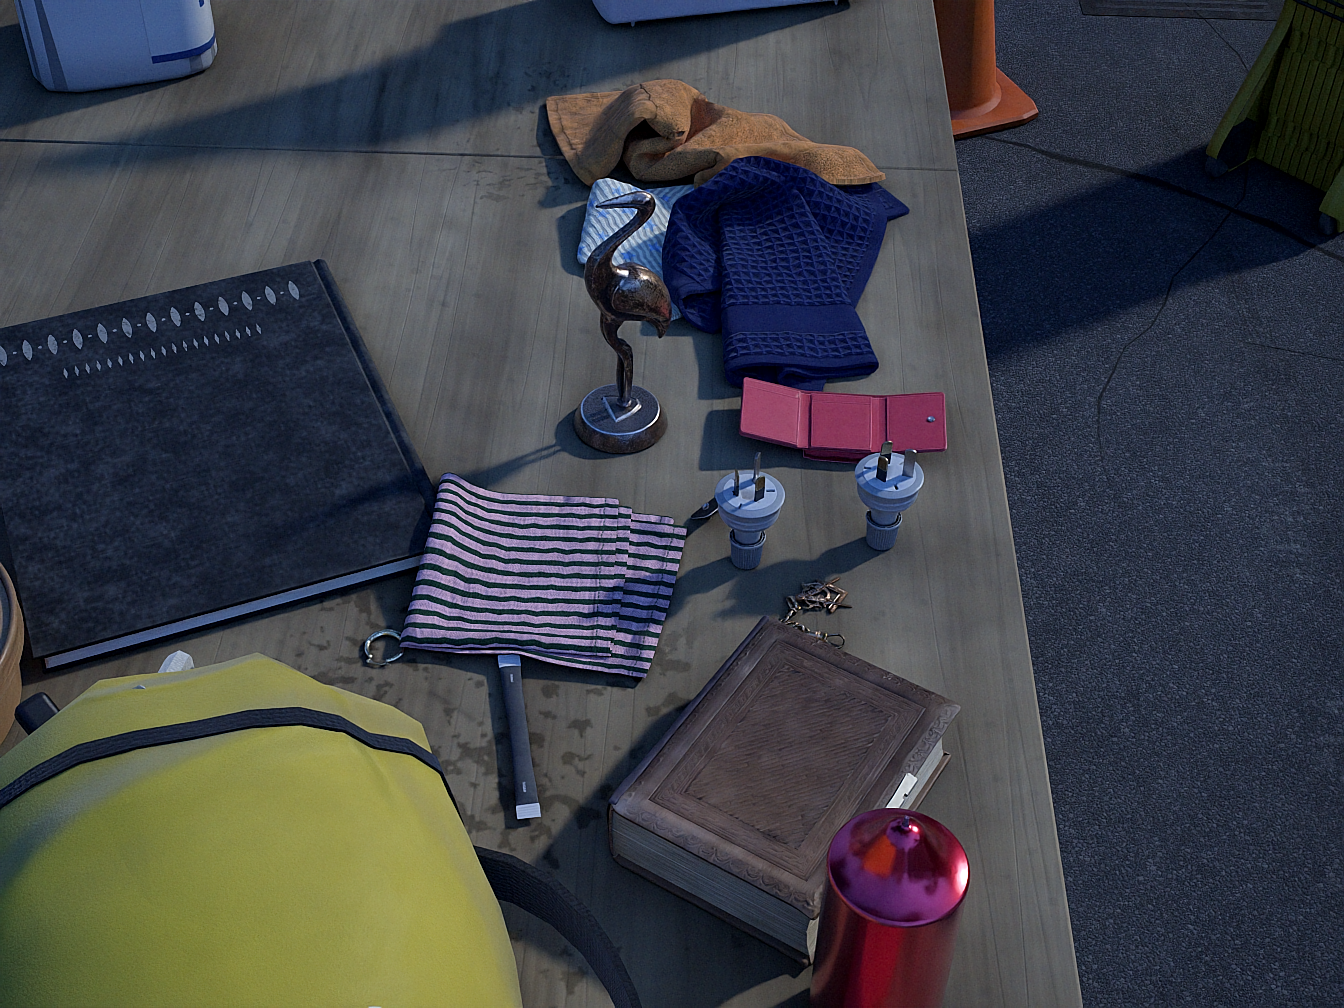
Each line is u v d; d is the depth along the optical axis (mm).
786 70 1462
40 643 970
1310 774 2104
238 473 1073
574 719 957
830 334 1188
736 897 850
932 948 737
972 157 3078
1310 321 2749
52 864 645
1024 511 2428
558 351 1188
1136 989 1890
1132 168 3059
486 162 1355
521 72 1454
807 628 1002
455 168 1349
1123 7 3478
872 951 737
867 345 1181
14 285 1234
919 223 1303
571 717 958
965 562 1048
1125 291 2799
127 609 990
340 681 974
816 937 787
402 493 1062
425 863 679
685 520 1071
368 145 1371
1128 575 2341
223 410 1115
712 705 904
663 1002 833
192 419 1108
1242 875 1998
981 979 844
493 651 980
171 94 1422
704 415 1142
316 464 1079
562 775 929
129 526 1038
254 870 639
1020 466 2495
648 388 1161
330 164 1350
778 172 1282
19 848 656
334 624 1005
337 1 1538
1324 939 1938
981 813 915
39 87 1427
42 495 1056
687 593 1026
